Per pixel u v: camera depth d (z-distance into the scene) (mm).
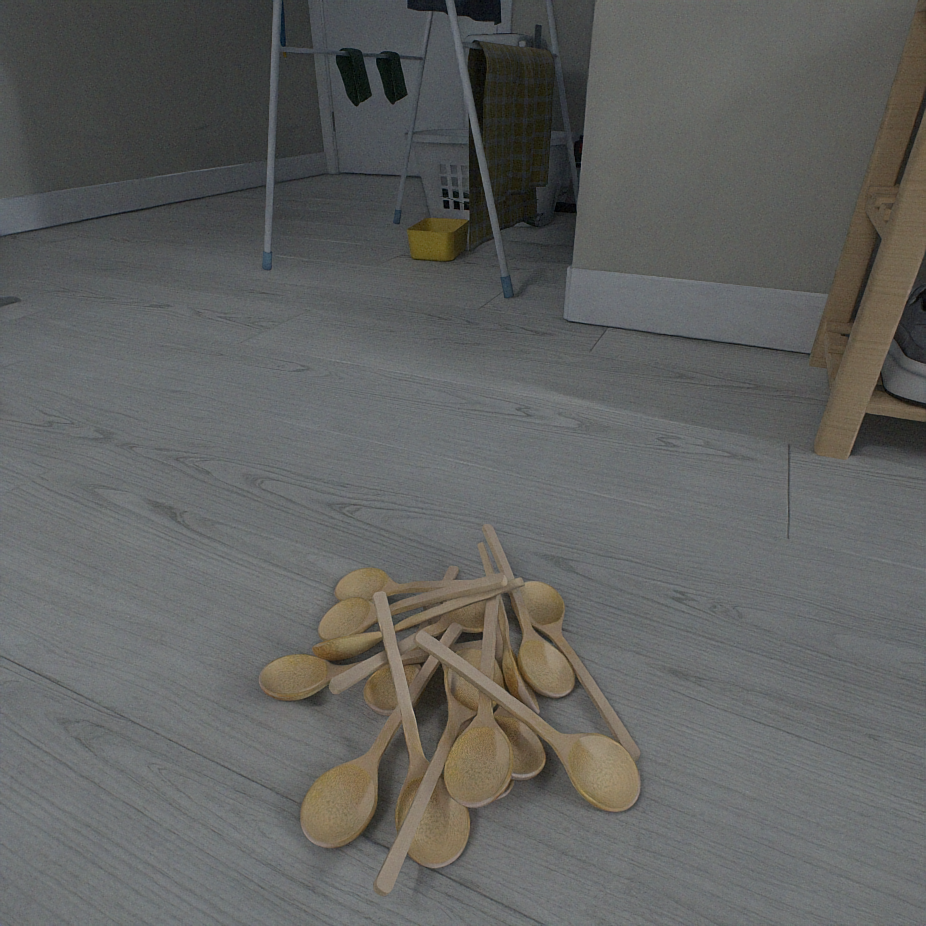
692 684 438
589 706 423
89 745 399
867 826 354
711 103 872
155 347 1006
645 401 830
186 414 801
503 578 416
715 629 482
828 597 512
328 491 648
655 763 387
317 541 577
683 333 1030
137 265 1467
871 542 573
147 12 2005
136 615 497
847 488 650
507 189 1377
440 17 2470
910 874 333
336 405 822
